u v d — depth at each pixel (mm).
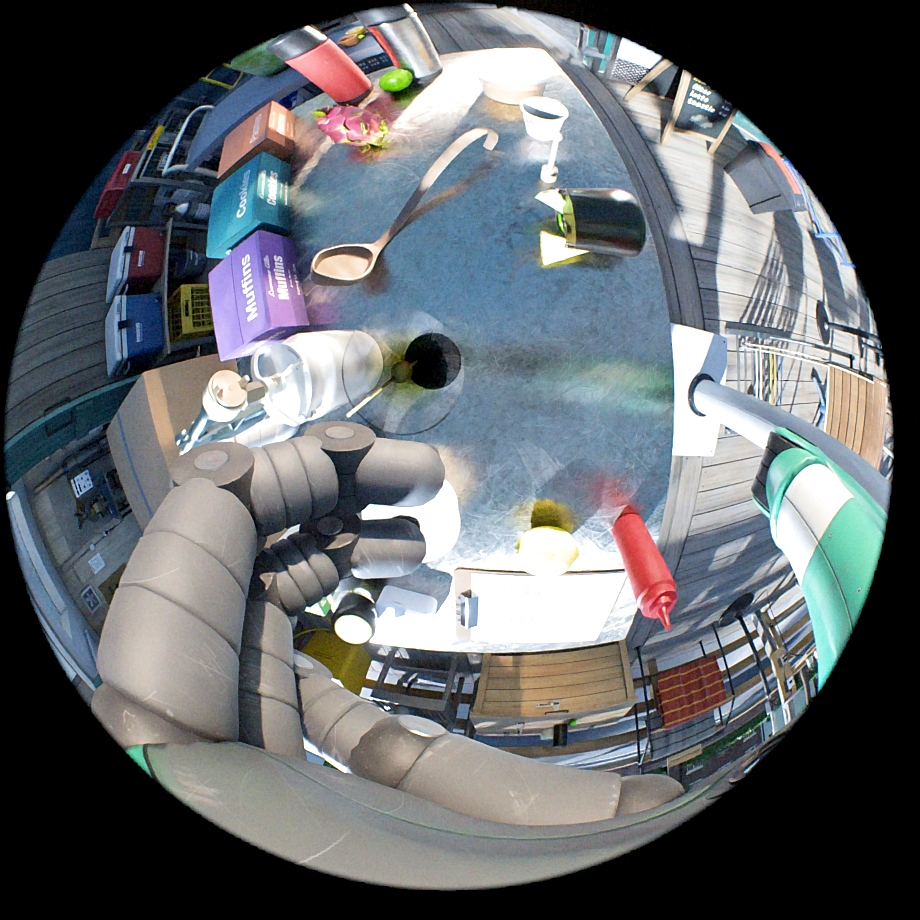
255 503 54
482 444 406
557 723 1250
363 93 199
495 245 311
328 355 275
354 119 198
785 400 834
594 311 316
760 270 644
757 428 433
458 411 397
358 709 51
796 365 729
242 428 270
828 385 333
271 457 60
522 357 356
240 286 301
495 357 363
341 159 281
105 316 672
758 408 435
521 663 1688
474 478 426
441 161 237
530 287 323
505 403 381
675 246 805
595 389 350
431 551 394
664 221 770
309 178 299
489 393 381
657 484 372
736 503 1121
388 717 50
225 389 171
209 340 1337
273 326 316
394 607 496
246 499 52
